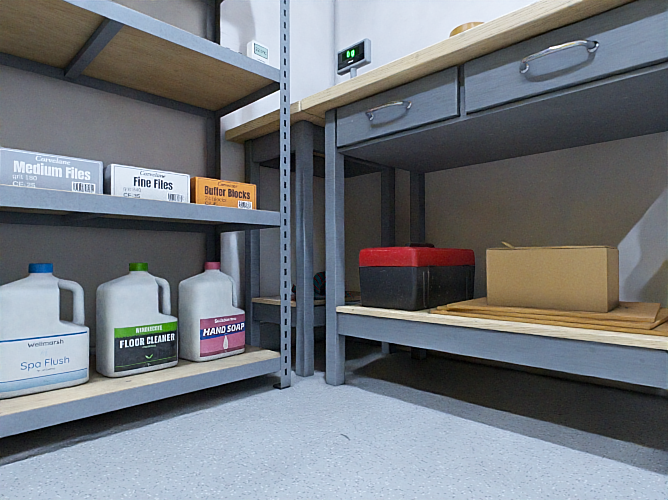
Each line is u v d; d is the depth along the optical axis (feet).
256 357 4.081
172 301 4.921
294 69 6.321
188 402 3.759
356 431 3.105
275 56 6.066
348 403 3.713
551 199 4.575
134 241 4.624
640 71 2.500
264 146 5.145
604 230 4.223
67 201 2.842
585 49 2.664
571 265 3.089
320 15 6.731
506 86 3.017
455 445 2.863
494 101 3.078
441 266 4.136
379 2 6.286
